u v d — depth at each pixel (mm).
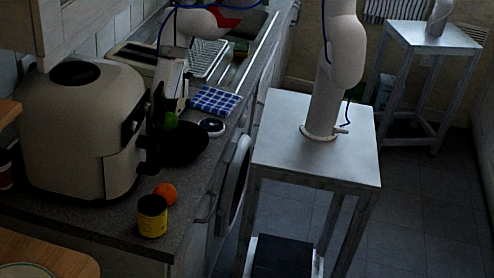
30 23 872
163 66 1266
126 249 1181
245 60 1971
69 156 1146
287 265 1984
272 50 2317
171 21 1258
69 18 960
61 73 1157
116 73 1183
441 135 3018
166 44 1268
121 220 1213
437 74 3091
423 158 3111
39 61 917
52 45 923
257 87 2104
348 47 1262
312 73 3538
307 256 2033
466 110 3386
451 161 3117
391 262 2378
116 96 1113
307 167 1417
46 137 1125
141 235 1177
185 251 1356
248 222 1558
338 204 1985
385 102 3306
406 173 2966
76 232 1195
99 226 1189
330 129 1520
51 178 1205
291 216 2567
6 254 1101
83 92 1100
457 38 2718
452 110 2903
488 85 3091
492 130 2831
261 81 2155
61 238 1227
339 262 1593
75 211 1220
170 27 1261
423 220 2643
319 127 1509
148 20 2196
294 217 2563
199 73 1804
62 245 1244
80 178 1182
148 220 1135
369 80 3051
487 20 3003
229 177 1838
